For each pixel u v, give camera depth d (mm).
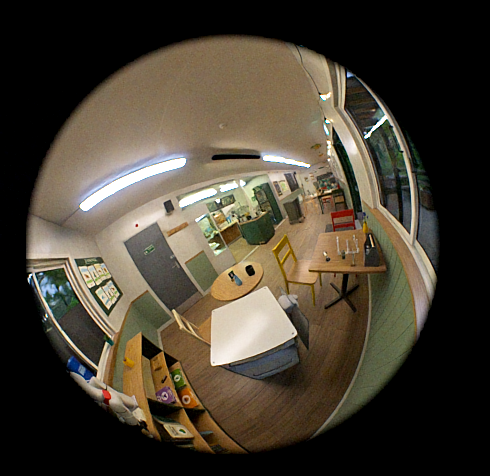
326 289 1208
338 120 383
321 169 6843
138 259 1790
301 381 425
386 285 294
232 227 5719
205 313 1993
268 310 576
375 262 381
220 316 693
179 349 1293
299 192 7086
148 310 1770
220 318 675
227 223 5651
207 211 2940
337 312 837
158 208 2075
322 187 3701
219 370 851
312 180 8025
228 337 512
